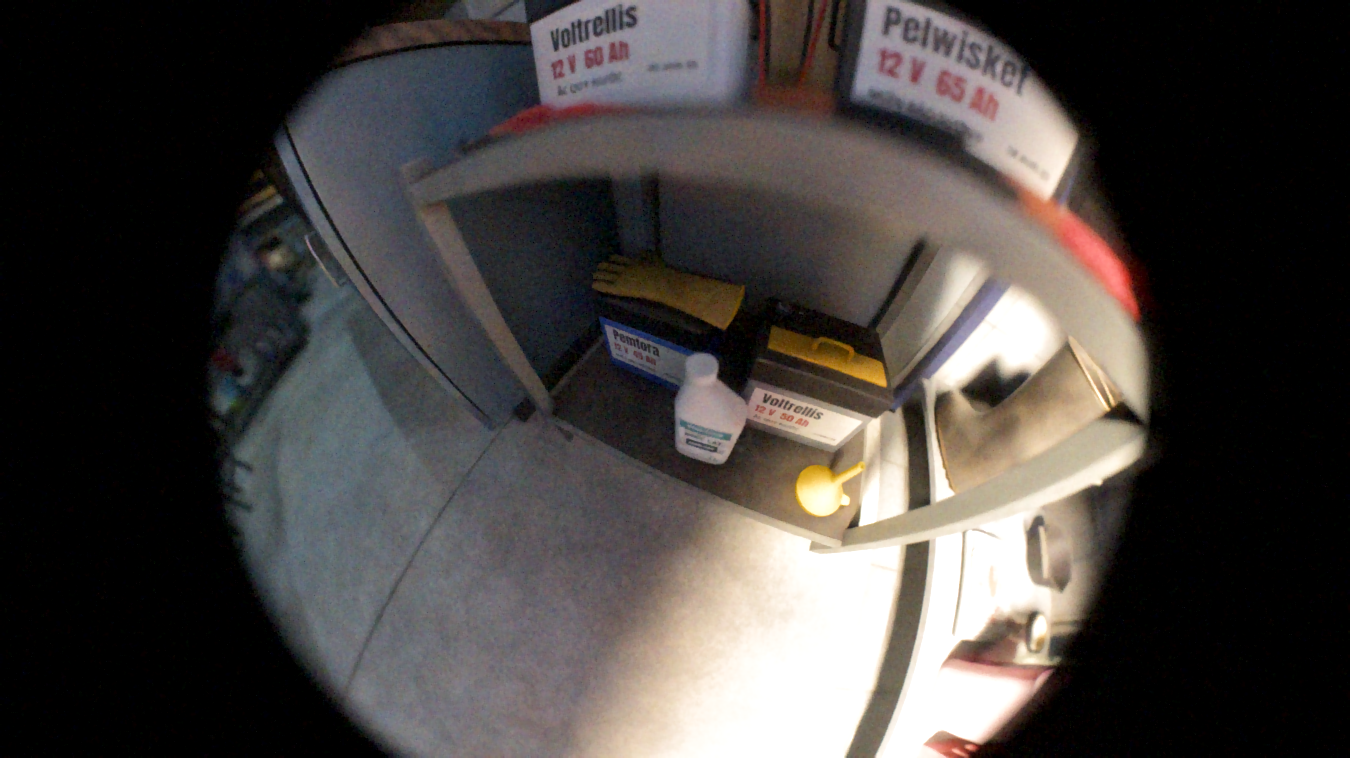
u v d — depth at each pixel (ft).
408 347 0.971
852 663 0.974
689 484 1.469
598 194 1.829
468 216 1.008
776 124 0.188
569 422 1.700
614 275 1.483
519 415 2.094
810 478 1.353
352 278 0.587
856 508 1.309
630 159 0.281
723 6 0.263
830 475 1.270
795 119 0.177
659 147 0.256
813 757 0.545
